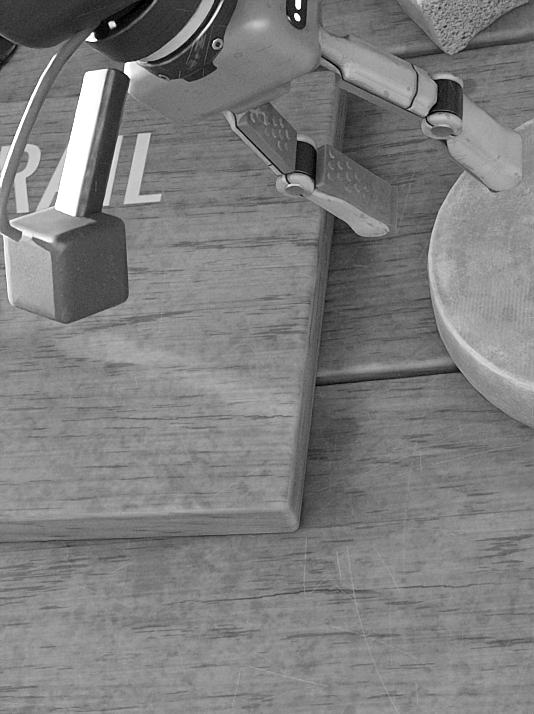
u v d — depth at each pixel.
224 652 0.593
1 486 0.633
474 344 0.607
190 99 0.520
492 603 0.581
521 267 0.620
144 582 0.617
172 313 0.662
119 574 0.621
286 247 0.668
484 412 0.625
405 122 0.716
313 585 0.600
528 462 0.609
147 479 0.620
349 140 0.718
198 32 0.494
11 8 0.472
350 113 0.726
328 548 0.607
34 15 0.473
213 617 0.602
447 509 0.605
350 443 0.631
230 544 0.618
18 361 0.666
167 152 0.712
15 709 0.599
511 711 0.557
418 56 0.744
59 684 0.601
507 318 0.610
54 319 0.472
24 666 0.608
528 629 0.572
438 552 0.596
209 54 0.498
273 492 0.604
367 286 0.671
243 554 0.614
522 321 0.607
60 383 0.654
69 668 0.604
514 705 0.558
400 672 0.574
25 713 0.597
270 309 0.652
